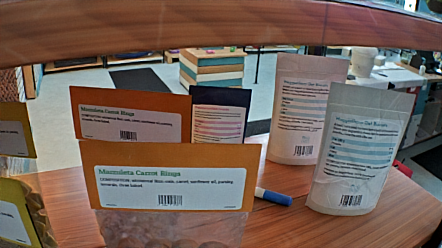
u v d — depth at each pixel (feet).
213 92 1.903
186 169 0.865
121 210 0.914
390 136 1.560
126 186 0.875
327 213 1.770
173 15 0.438
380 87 8.329
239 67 14.314
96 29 0.401
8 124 1.029
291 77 2.005
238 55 13.946
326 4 0.538
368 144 1.570
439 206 1.810
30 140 1.064
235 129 1.977
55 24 0.373
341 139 1.590
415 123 10.505
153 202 0.908
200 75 13.685
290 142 2.142
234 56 13.887
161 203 0.912
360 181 1.642
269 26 0.511
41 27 0.365
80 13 0.382
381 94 1.499
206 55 13.417
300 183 2.036
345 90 1.511
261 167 2.180
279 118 2.100
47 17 0.363
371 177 1.621
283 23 0.519
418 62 10.401
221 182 0.894
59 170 1.963
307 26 0.542
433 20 0.716
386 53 28.531
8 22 0.341
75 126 1.231
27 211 0.662
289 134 2.125
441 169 10.010
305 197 1.908
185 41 0.464
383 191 1.973
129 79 16.100
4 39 0.348
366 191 1.675
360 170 1.620
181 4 0.436
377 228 1.654
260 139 2.527
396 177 2.126
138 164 0.846
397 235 1.592
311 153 2.178
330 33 0.571
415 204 1.841
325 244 1.555
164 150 0.833
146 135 1.212
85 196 1.769
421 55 10.098
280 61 1.967
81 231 1.518
